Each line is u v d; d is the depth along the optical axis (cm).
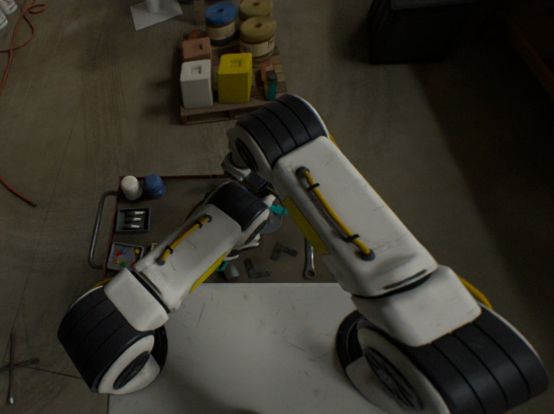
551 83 161.5
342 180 33.3
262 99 219.9
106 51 331.8
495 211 154.5
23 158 283.3
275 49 241.2
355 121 202.5
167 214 118.2
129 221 120.4
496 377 26.0
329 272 91.9
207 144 228.9
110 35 345.7
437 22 187.3
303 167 34.3
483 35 201.1
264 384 42.3
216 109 228.0
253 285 49.1
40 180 262.2
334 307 44.3
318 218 33.2
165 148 239.0
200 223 45.2
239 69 204.9
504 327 27.0
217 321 48.0
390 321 29.2
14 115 322.5
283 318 45.5
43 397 173.7
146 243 114.6
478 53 200.8
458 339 27.7
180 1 338.2
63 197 244.7
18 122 314.1
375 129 195.5
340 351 41.5
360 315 42.8
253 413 41.1
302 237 99.2
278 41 261.4
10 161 286.7
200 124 240.7
